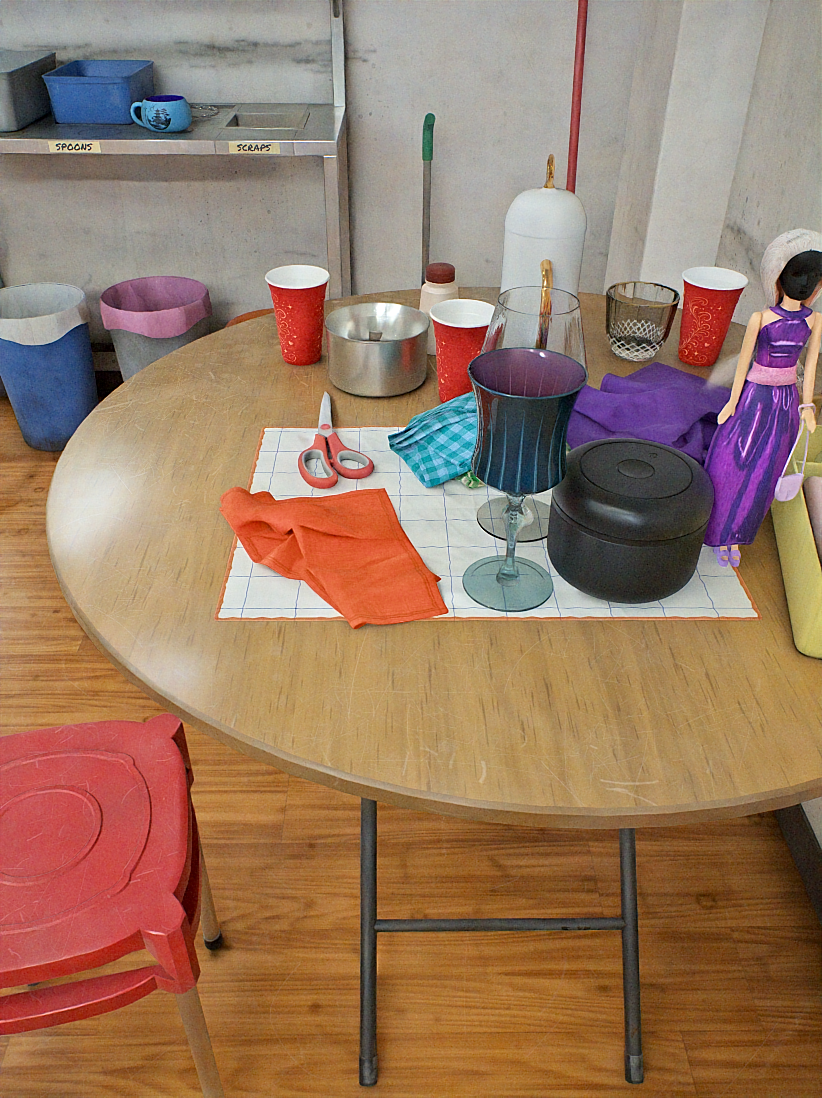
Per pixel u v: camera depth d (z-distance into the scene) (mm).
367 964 1156
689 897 1378
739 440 716
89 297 2596
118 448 960
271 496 876
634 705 654
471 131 2346
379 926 1164
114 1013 1226
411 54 2239
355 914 1350
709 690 668
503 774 601
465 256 2539
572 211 1005
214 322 2645
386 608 737
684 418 948
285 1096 1142
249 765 1584
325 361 1150
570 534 721
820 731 635
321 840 1457
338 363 1054
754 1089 1153
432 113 2319
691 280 1132
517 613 738
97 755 998
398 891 1382
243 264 2545
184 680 672
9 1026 844
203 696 658
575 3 2179
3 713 1681
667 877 1406
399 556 794
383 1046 1194
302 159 2381
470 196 2442
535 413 629
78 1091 1145
